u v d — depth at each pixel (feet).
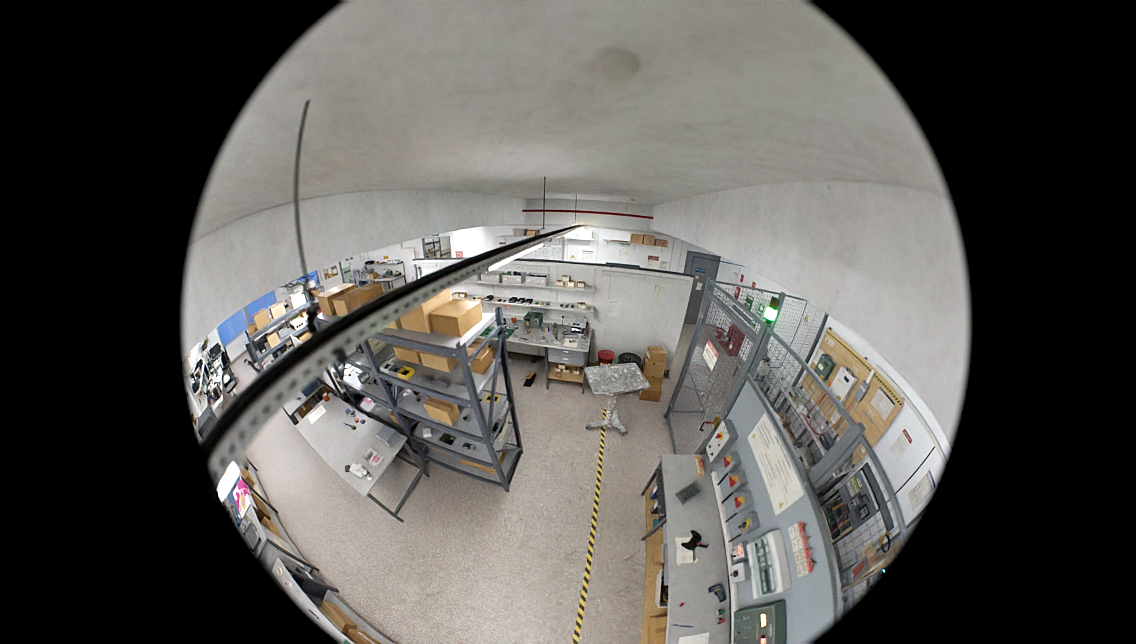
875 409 3.314
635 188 8.533
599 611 3.280
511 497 6.891
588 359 13.794
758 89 0.831
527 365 14.353
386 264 22.820
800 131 1.061
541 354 14.431
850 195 1.304
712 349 6.961
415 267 12.656
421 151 2.845
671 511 4.369
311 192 2.456
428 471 7.153
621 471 8.152
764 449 3.364
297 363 1.032
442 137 2.459
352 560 2.518
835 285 1.878
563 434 9.824
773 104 0.916
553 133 2.857
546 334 12.056
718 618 1.470
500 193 12.367
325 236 3.634
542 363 14.639
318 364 1.095
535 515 6.355
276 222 1.944
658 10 0.416
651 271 11.371
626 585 4.065
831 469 1.606
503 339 6.210
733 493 3.844
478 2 0.330
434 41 0.557
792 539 1.577
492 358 6.354
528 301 12.455
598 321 12.862
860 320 1.419
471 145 3.105
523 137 2.994
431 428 7.129
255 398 0.528
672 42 0.682
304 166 1.292
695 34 0.535
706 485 4.899
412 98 1.191
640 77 1.214
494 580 3.984
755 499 3.029
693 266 18.576
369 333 1.638
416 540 4.474
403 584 2.780
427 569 3.659
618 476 7.945
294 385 0.832
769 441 3.290
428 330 4.780
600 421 10.203
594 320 12.872
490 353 6.214
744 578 1.828
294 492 3.114
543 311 12.986
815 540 1.121
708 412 6.485
